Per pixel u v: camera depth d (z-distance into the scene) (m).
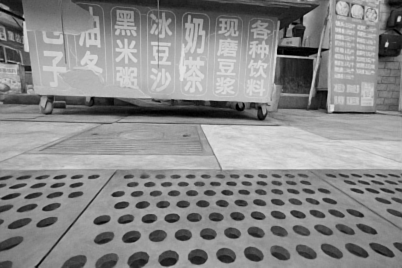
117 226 0.283
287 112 2.148
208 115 1.561
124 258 0.231
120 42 1.173
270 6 1.081
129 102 2.125
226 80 1.279
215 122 1.230
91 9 1.126
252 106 2.642
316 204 0.379
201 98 1.284
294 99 2.684
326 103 2.870
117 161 0.531
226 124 1.179
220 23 1.211
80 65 1.174
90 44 1.158
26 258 0.229
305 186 0.432
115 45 1.173
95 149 0.633
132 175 0.455
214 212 0.327
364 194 0.409
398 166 0.587
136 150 0.632
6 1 1.199
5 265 0.227
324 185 0.441
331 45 2.150
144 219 0.312
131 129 0.955
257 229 0.295
